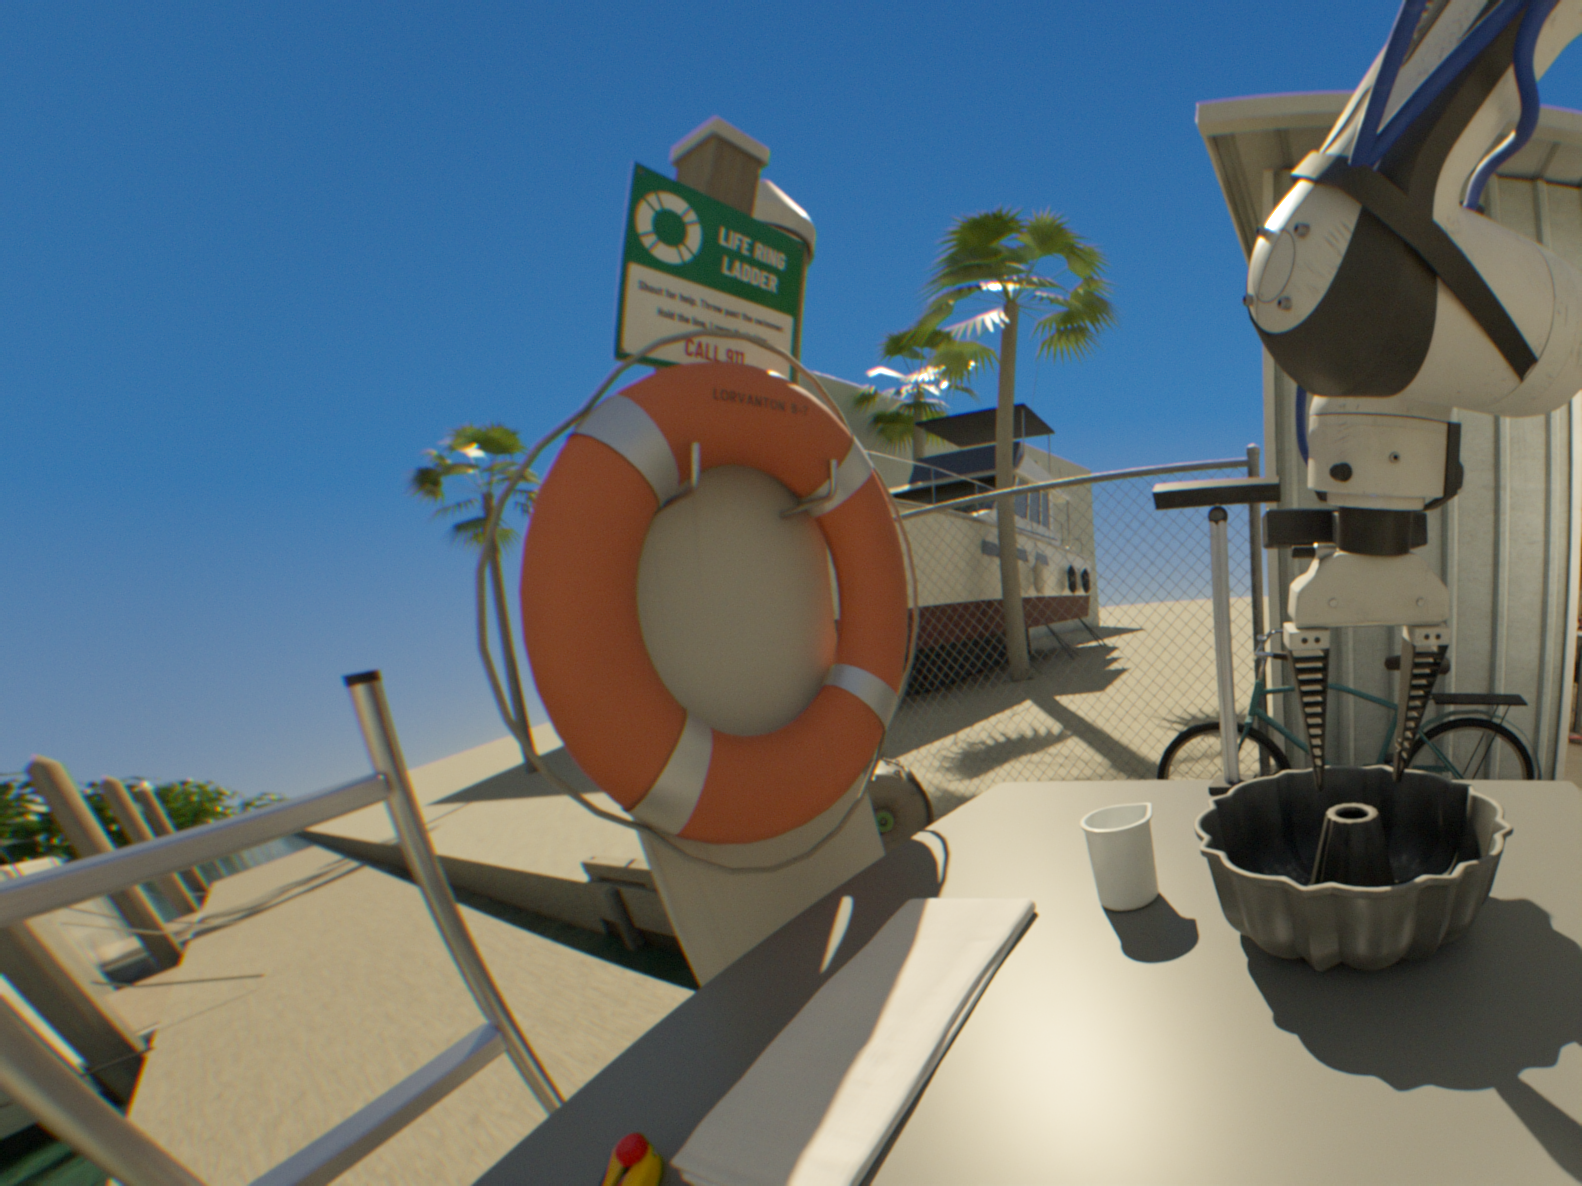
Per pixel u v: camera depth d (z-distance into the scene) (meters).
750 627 0.536
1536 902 0.540
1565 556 2.611
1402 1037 0.378
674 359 0.319
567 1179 0.150
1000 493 2.519
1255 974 0.447
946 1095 0.309
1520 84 0.098
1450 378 0.213
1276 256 0.168
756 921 0.559
